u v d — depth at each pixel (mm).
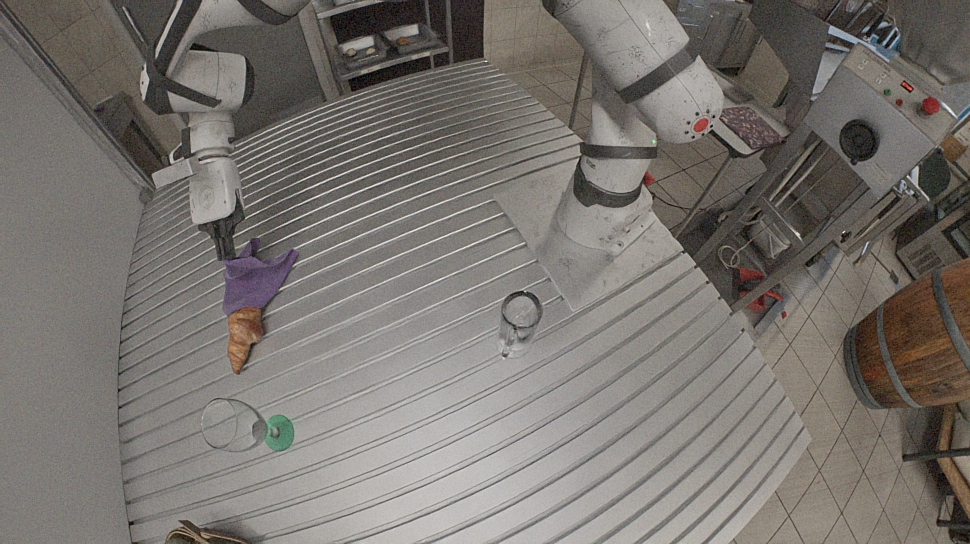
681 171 1816
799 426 418
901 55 385
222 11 210
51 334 285
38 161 297
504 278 593
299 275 575
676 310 550
